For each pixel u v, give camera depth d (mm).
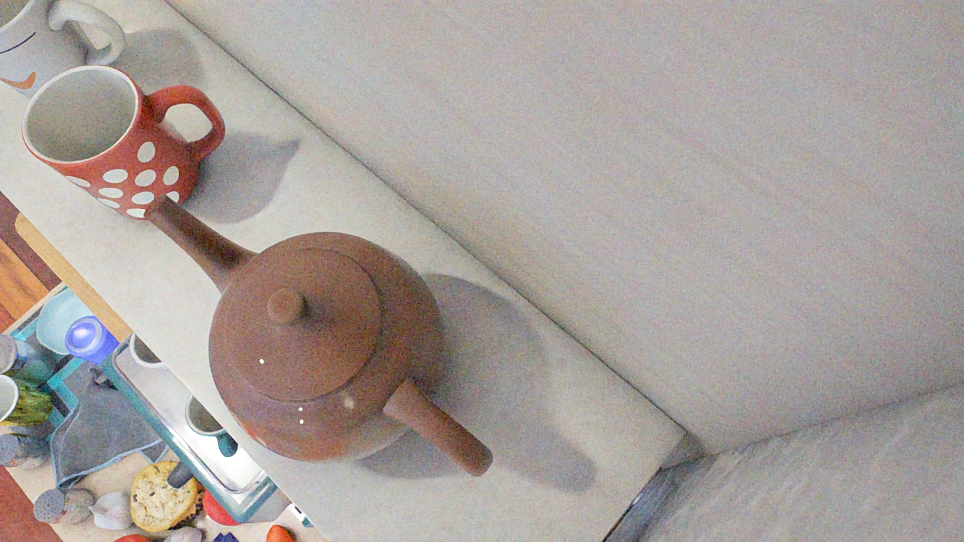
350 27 317
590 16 182
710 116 178
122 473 1043
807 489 232
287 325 324
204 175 525
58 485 1024
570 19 190
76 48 512
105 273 501
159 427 746
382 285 363
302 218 506
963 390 184
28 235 994
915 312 180
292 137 532
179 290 492
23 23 460
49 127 458
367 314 346
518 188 319
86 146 494
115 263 503
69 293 1131
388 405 351
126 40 578
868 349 209
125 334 928
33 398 1039
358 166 518
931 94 128
